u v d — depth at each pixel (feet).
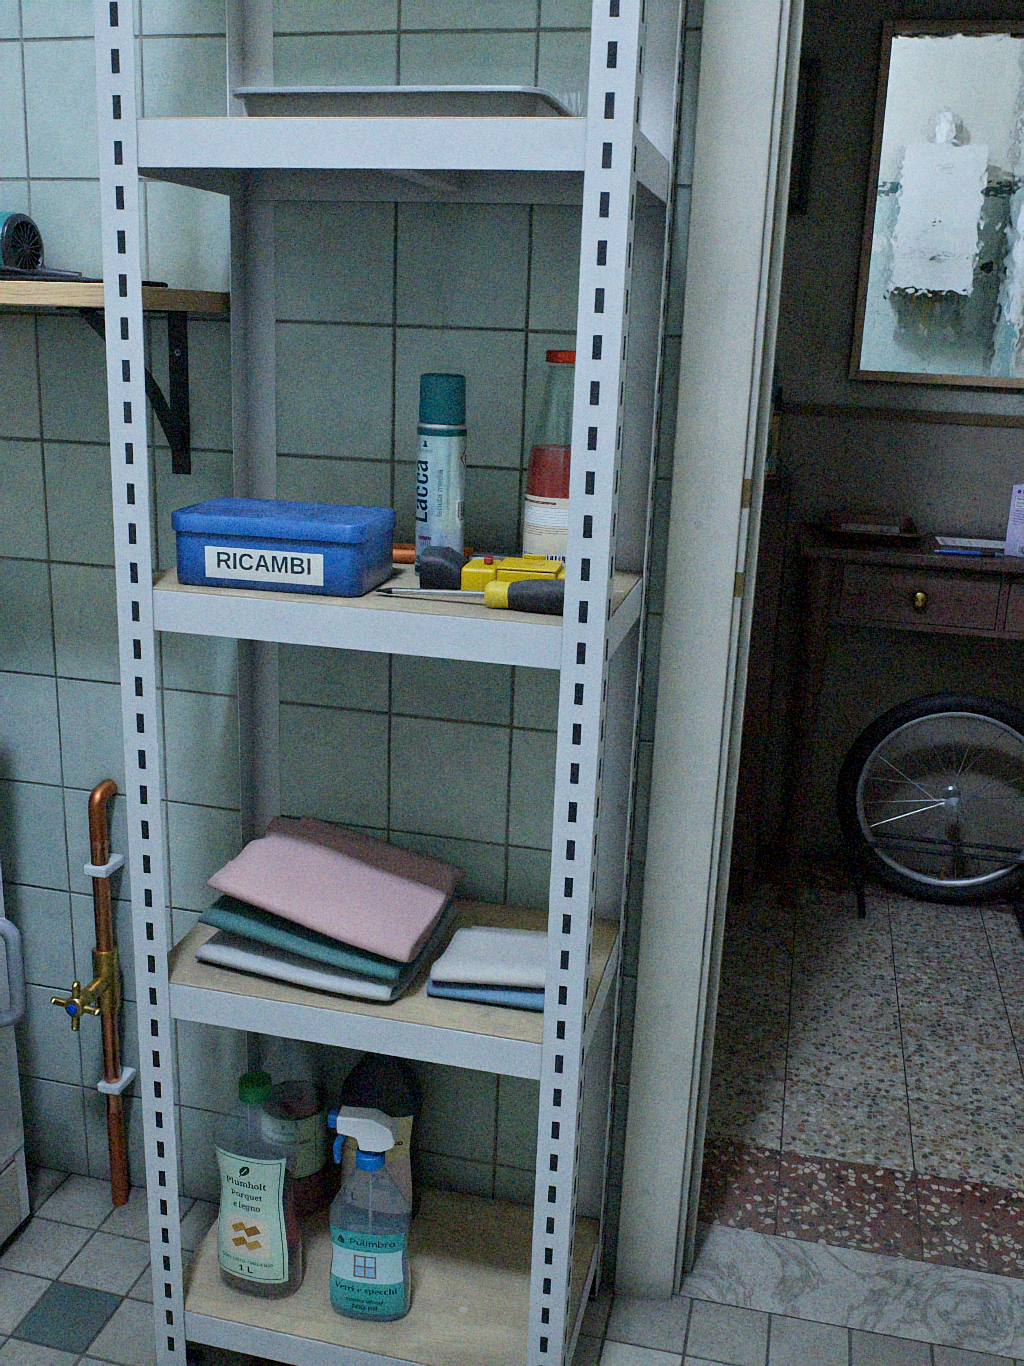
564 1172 4.207
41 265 4.756
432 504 4.267
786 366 9.184
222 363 4.804
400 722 5.007
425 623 3.839
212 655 5.125
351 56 4.409
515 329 4.523
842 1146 6.438
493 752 4.948
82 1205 5.788
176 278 4.761
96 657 5.253
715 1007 5.175
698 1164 5.377
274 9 4.429
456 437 4.223
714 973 5.137
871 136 8.673
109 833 5.458
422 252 4.525
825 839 10.008
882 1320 5.286
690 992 4.972
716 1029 7.491
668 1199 5.227
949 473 9.109
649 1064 5.074
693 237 4.251
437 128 3.467
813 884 9.529
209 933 4.755
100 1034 5.746
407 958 4.247
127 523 3.978
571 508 3.639
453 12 4.295
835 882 9.578
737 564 4.558
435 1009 4.292
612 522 3.656
